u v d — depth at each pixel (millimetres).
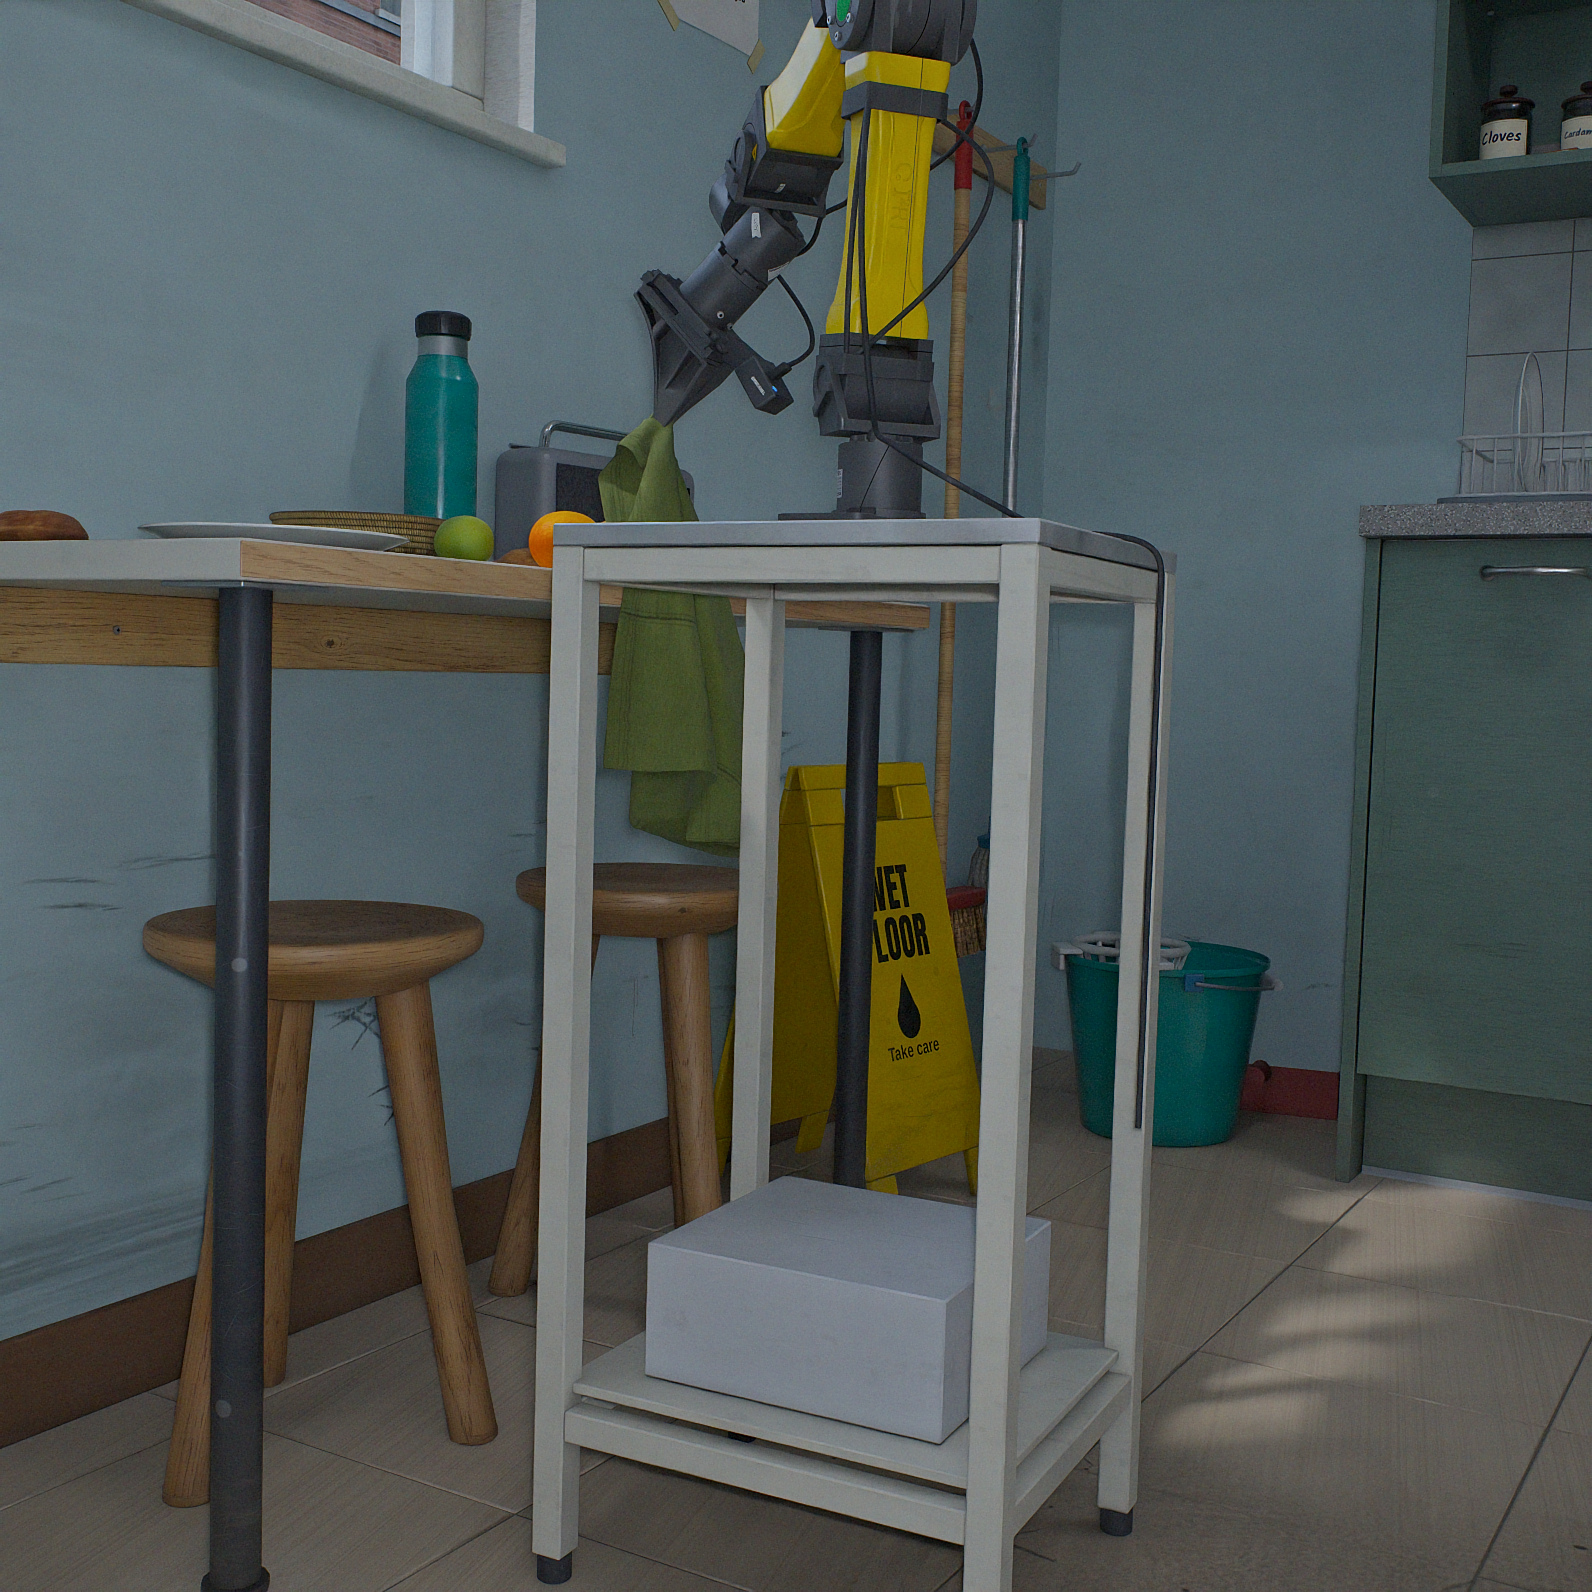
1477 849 2401
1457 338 2942
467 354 1849
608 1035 2277
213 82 1673
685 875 2022
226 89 1686
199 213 1668
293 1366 1751
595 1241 2157
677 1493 1507
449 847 2006
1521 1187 2451
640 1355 1403
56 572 1314
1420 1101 2514
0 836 1530
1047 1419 1305
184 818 1693
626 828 2285
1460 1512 1515
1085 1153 2623
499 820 2076
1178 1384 1773
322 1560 1378
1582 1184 2412
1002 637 1157
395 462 1901
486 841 2059
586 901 1327
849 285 1313
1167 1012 2627
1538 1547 1458
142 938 1660
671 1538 1429
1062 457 3295
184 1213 1720
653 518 1611
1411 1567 1418
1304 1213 2356
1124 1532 1452
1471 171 2608
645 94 2231
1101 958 2696
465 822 2027
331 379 1818
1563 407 2859
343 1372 1741
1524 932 2375
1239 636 3143
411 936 1502
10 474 1518
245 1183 1298
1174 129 3166
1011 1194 1170
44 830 1566
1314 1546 1447
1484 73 2837
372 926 1579
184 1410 1462
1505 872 2384
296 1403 1666
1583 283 2837
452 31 2041
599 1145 2254
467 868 2034
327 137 1795
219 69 1678
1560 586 2337
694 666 1599
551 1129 1330
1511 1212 2388
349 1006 1890
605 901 1832
